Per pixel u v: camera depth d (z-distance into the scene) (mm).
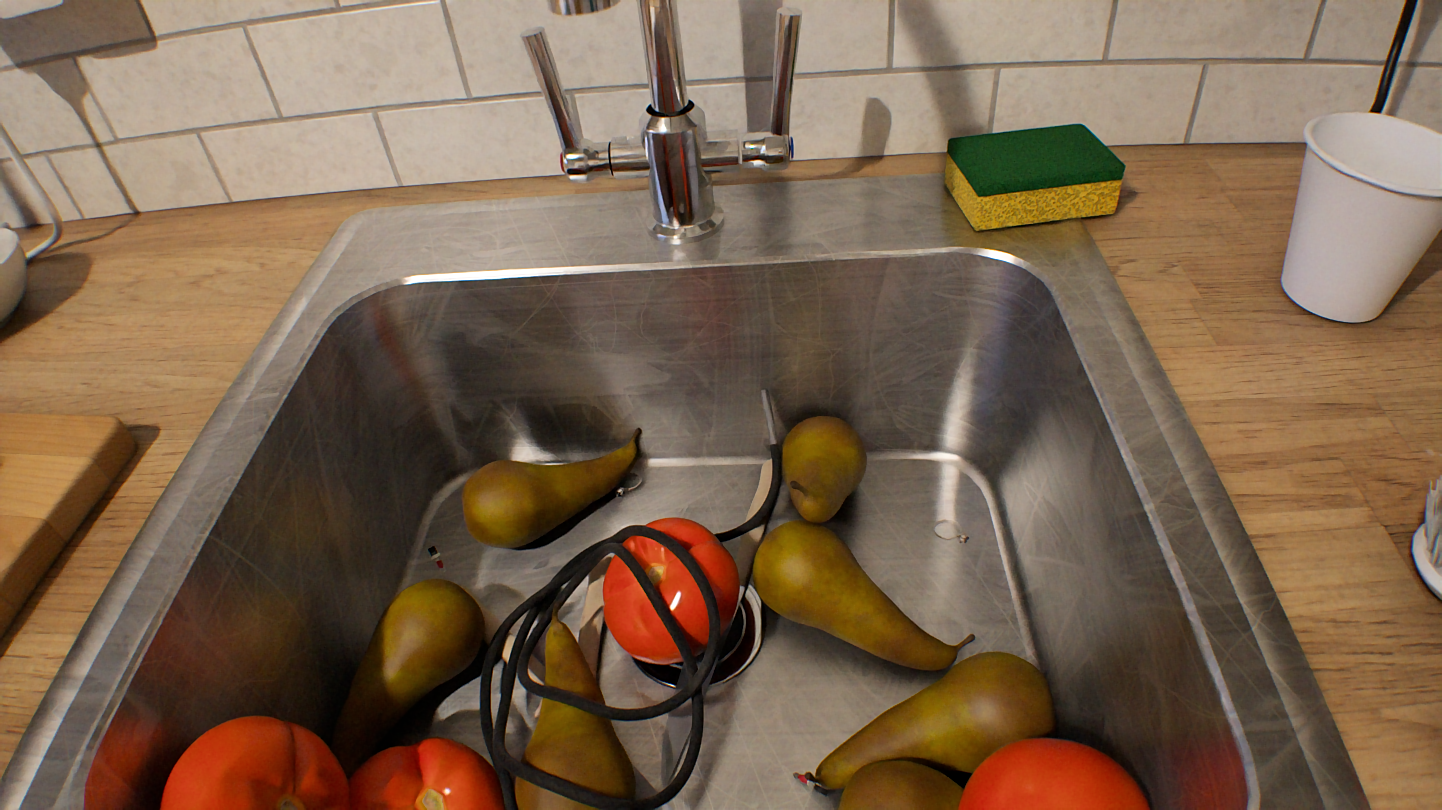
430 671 474
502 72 577
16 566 357
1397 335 427
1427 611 306
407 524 586
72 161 624
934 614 519
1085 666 419
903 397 589
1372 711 279
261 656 418
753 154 515
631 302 545
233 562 406
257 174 634
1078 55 557
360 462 534
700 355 571
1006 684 417
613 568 501
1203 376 416
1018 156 525
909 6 540
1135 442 384
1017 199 512
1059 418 464
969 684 424
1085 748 348
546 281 537
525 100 591
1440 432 374
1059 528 461
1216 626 311
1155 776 337
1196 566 332
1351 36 534
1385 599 312
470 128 607
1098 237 516
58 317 550
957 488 593
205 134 610
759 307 544
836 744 463
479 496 546
